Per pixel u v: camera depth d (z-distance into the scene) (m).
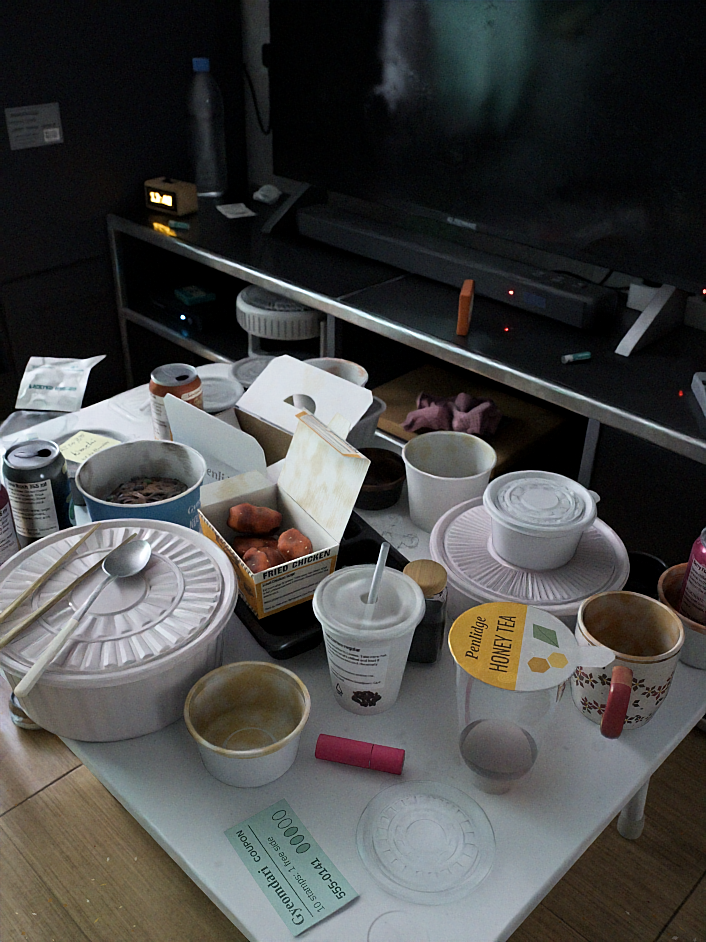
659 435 1.073
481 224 1.471
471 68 1.376
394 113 1.513
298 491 0.914
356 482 0.842
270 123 1.856
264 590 0.835
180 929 0.962
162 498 1.005
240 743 0.772
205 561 0.845
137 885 1.005
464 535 0.922
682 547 1.113
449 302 1.407
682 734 0.799
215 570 0.835
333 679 0.801
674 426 1.074
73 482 1.055
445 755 0.769
